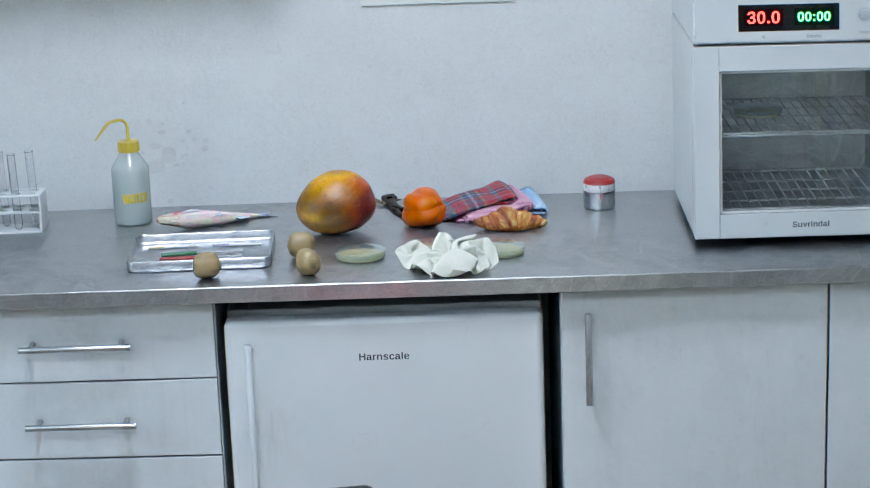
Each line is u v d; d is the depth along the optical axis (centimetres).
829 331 394.1
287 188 448.3
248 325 394.3
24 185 448.9
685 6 403.0
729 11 390.6
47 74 442.8
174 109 444.4
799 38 391.7
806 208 400.3
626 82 441.6
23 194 431.5
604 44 439.7
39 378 398.4
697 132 396.3
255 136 445.6
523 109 443.4
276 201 449.1
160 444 401.4
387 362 395.6
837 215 399.9
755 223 400.5
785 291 392.2
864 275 387.0
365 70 441.8
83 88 443.5
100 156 447.1
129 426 395.9
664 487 402.2
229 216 432.2
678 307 393.2
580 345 395.3
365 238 418.2
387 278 390.6
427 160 446.4
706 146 396.9
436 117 444.1
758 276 387.4
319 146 446.0
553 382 438.4
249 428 394.9
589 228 419.2
